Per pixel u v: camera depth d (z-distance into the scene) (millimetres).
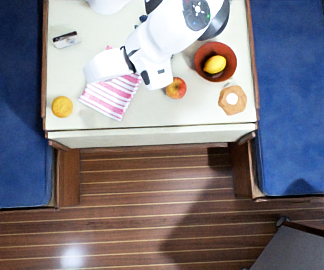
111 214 1802
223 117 1154
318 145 1402
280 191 1361
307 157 1393
